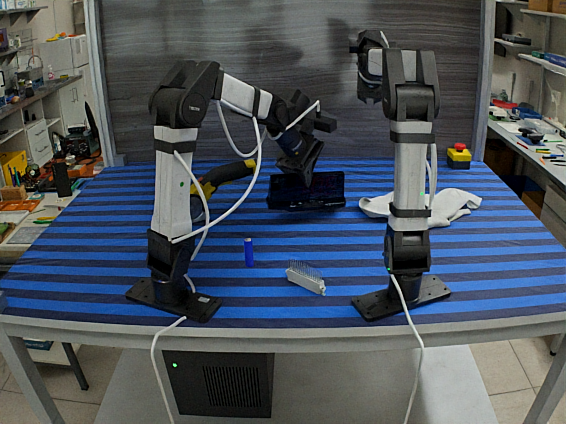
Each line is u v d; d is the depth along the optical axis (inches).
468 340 32.30
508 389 66.06
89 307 33.61
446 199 47.20
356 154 62.43
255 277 37.18
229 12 53.93
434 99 28.49
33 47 172.69
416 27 53.94
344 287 35.54
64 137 88.96
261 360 49.63
